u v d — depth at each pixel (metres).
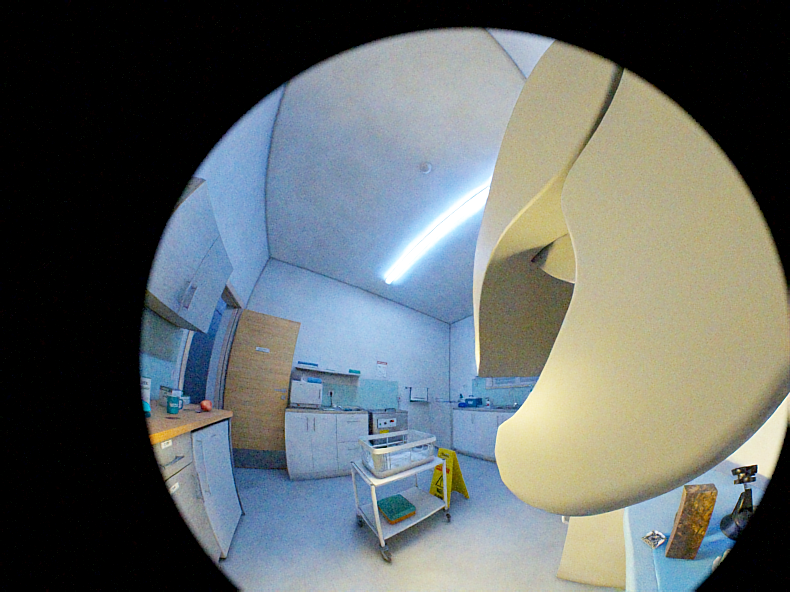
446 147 0.770
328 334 2.131
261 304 1.289
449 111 0.461
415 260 2.167
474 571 0.514
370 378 2.599
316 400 1.592
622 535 0.302
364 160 0.739
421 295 3.084
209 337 1.084
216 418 0.299
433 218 1.520
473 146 0.768
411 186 1.110
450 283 2.765
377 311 2.886
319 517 0.703
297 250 1.448
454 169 0.983
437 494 1.258
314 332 1.953
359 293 2.622
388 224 1.512
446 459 1.400
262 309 1.306
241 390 0.938
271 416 1.206
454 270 2.439
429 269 2.384
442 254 2.095
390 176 0.964
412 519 0.834
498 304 0.056
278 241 1.164
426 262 2.228
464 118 0.524
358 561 0.451
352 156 0.663
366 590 0.268
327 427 1.508
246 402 0.968
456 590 0.374
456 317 4.103
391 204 1.268
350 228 1.434
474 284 0.066
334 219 1.244
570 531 0.462
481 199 1.264
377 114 0.378
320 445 1.382
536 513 1.031
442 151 0.804
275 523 0.398
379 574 0.404
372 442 1.956
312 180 0.711
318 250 1.592
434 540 0.784
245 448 0.805
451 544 0.753
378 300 2.926
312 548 0.392
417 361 3.458
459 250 2.036
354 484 0.881
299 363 1.583
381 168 0.863
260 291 1.261
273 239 1.094
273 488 0.732
